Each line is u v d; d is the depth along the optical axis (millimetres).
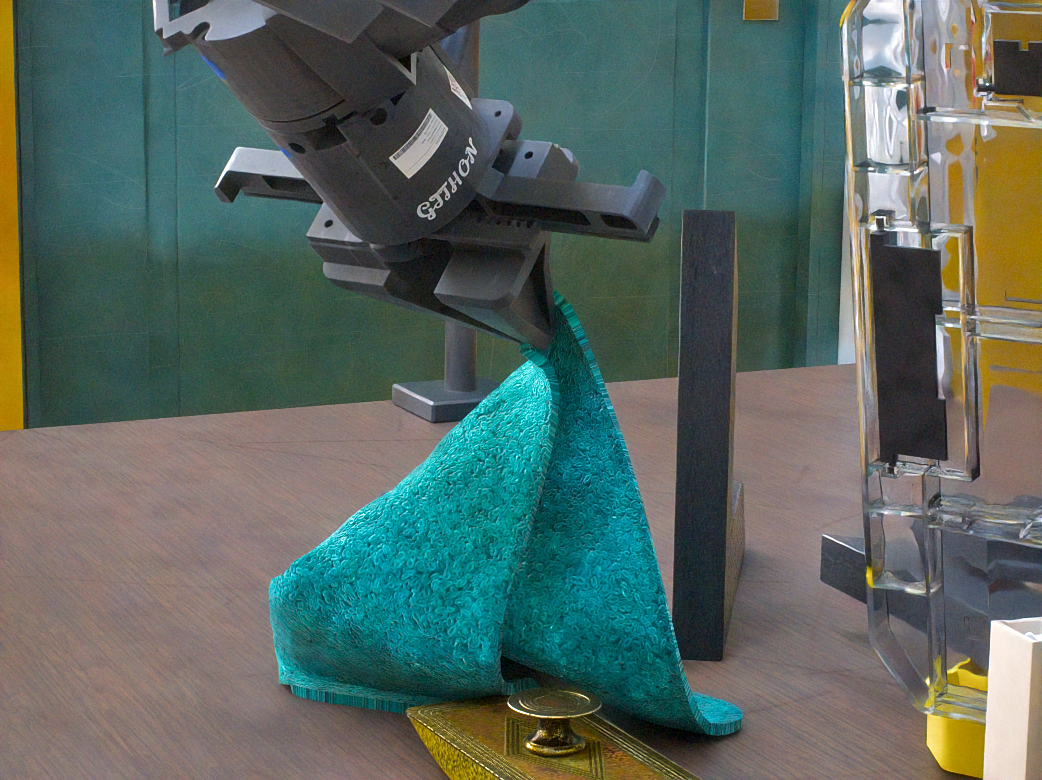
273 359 2310
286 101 761
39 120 2167
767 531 1180
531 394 891
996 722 541
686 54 2441
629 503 884
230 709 918
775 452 1345
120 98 2194
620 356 2467
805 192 2497
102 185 2201
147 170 2229
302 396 2329
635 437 1377
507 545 866
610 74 2406
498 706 879
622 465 888
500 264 823
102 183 2201
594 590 875
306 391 2330
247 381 2303
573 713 823
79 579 1085
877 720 915
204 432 1375
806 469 1306
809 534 1176
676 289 2484
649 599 869
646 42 2417
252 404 2309
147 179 2230
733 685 953
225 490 1246
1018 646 530
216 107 2243
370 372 2354
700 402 962
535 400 888
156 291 2253
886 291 788
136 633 1009
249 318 2292
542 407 884
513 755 830
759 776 856
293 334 2314
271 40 740
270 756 869
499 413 892
